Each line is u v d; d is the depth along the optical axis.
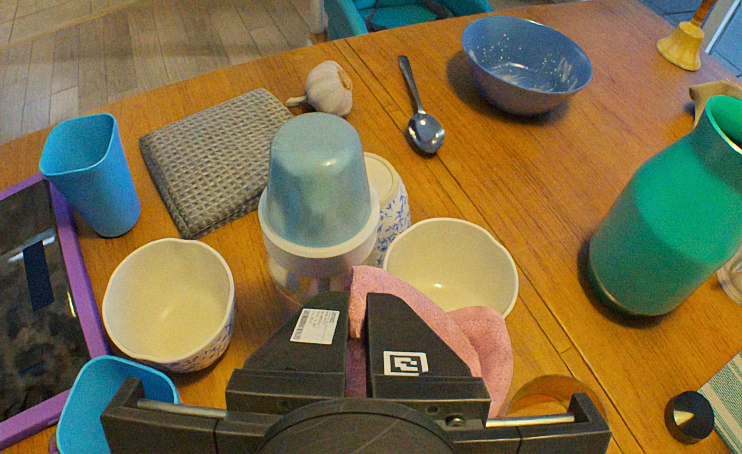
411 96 0.526
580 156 0.487
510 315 0.371
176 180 0.413
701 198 0.262
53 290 0.339
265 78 0.534
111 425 0.117
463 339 0.254
